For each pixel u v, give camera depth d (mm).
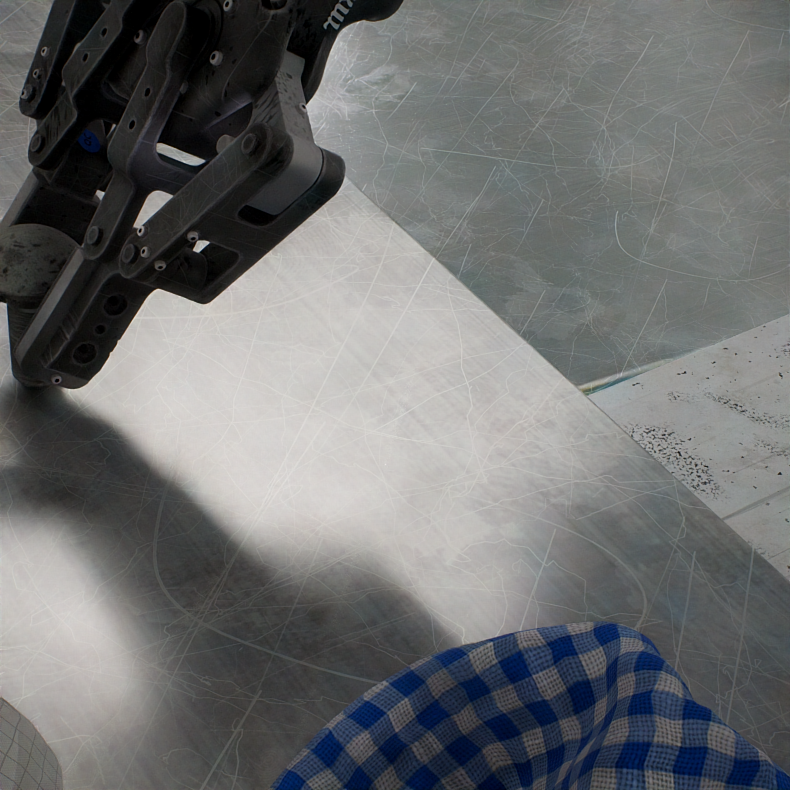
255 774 438
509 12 1726
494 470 533
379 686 416
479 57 1650
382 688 416
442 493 524
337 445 539
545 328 1315
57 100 553
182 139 504
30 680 459
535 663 407
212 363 569
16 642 470
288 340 580
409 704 413
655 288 1362
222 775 437
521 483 529
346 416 550
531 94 1598
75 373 528
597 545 509
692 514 521
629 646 397
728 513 819
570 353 1291
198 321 586
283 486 523
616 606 490
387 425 548
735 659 476
